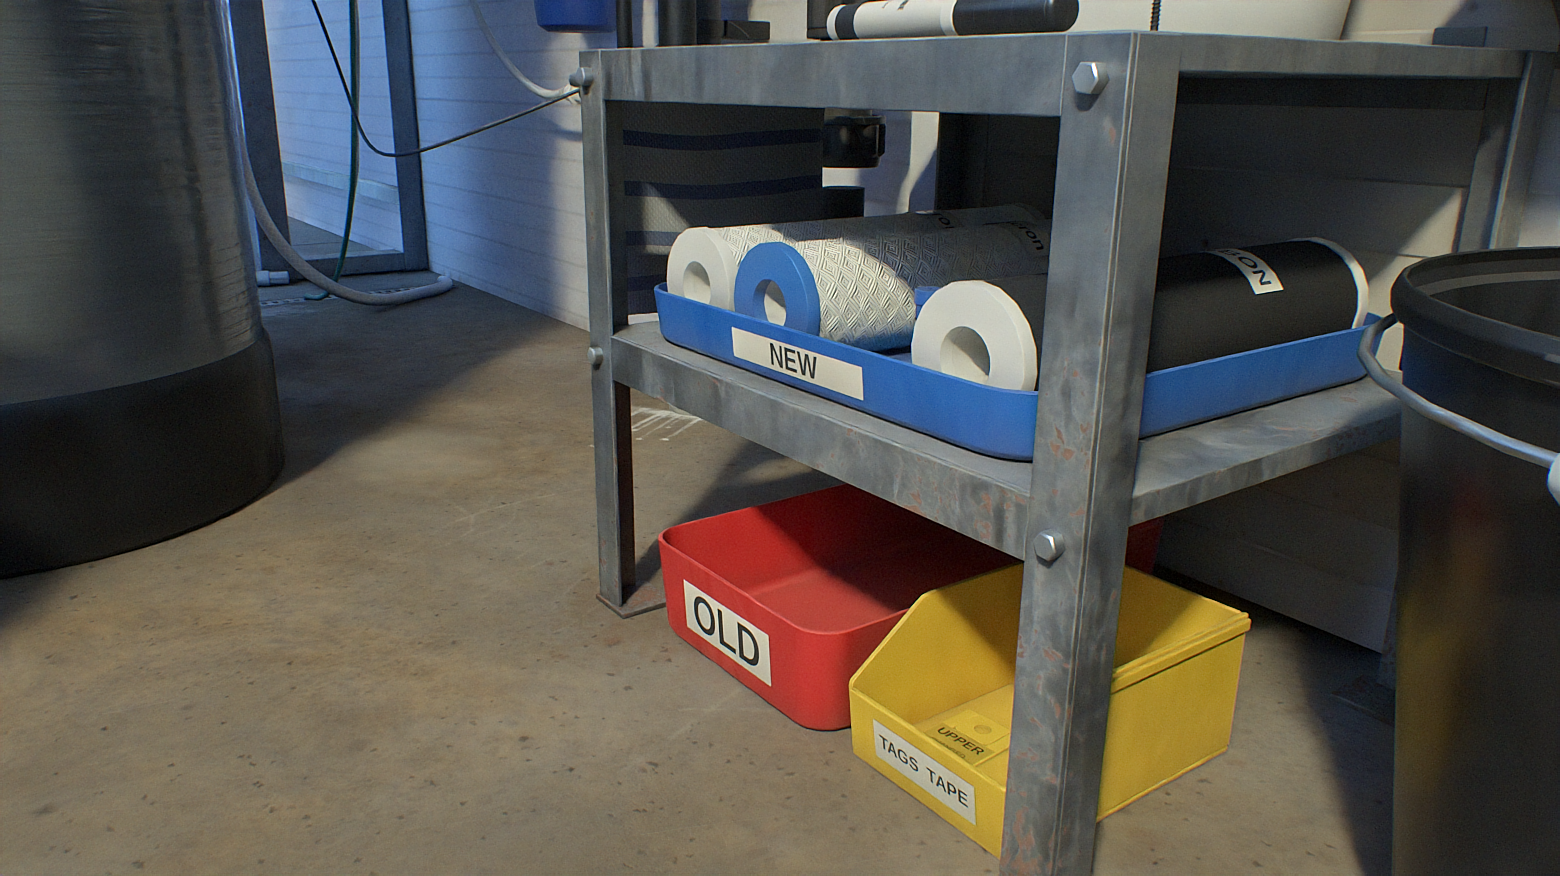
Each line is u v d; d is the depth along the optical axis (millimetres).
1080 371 372
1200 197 675
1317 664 642
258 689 606
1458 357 317
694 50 526
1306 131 617
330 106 2258
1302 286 532
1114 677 481
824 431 493
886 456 461
